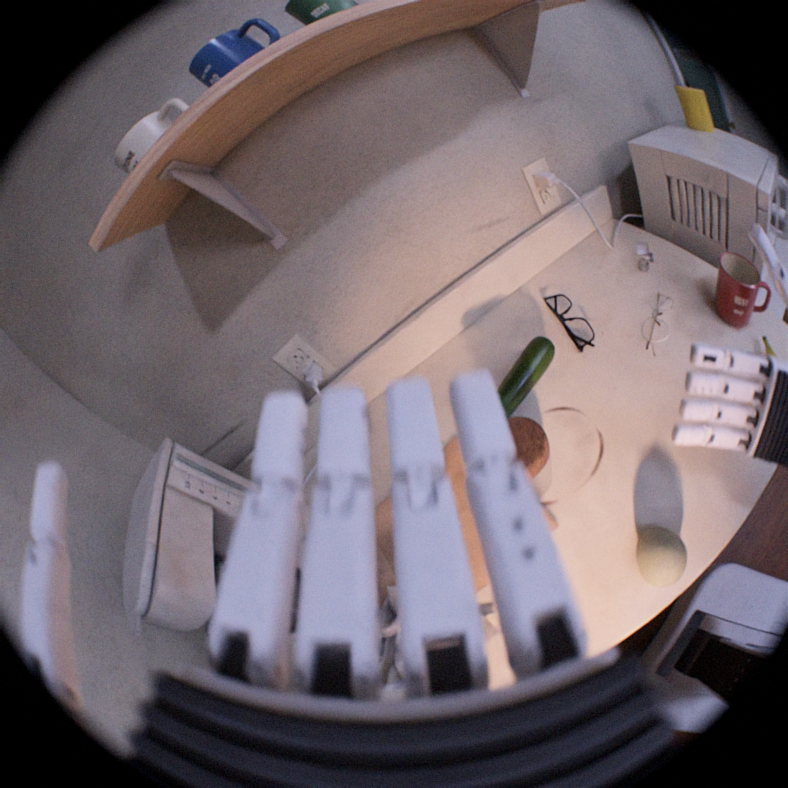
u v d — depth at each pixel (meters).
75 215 0.199
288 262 0.429
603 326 0.395
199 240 0.350
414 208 0.430
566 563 0.271
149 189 0.166
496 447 0.074
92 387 0.398
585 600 0.230
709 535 0.164
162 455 0.321
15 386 0.213
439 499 0.065
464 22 0.155
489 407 0.082
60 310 0.275
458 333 0.579
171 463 0.328
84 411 0.403
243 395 0.555
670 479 0.236
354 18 0.091
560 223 0.471
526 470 0.268
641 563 0.190
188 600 0.216
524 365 0.401
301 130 0.295
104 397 0.424
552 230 0.478
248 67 0.106
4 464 0.141
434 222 0.455
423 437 0.078
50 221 0.165
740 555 0.377
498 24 0.153
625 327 0.368
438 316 0.540
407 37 0.181
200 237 0.348
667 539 0.176
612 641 0.177
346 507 0.069
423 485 0.071
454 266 0.521
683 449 0.239
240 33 0.086
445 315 0.543
